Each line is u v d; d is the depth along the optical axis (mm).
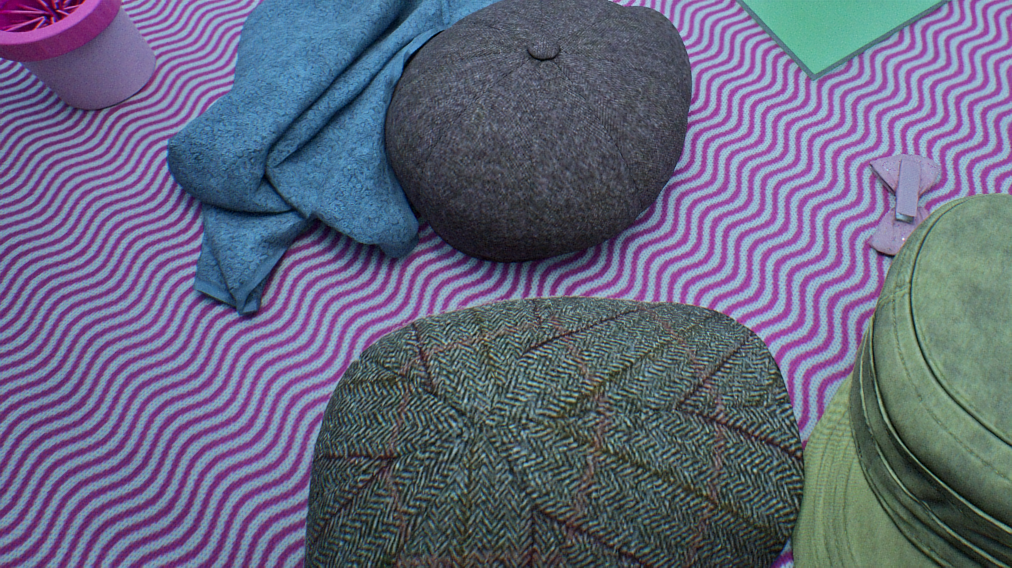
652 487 458
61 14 712
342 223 586
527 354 477
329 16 720
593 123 576
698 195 646
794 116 690
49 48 640
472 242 575
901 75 715
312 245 629
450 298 600
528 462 438
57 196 663
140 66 715
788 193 646
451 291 603
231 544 513
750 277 604
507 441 440
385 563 422
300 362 576
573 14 643
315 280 612
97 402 566
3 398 571
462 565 418
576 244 575
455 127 561
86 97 696
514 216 553
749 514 483
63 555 515
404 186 590
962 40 737
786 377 561
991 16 754
